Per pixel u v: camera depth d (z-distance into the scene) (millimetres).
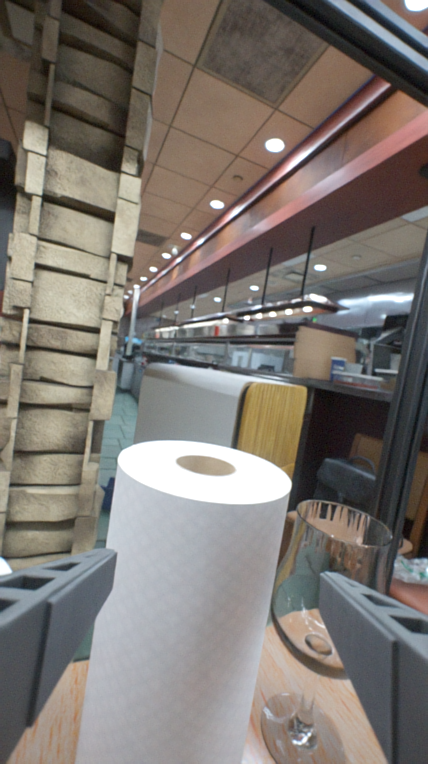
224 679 197
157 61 490
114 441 4044
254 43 1840
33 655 52
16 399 451
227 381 1206
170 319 13861
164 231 4836
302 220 2666
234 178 3159
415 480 1628
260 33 1782
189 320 5220
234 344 3730
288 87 2077
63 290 462
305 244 3138
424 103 377
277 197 2877
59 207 464
